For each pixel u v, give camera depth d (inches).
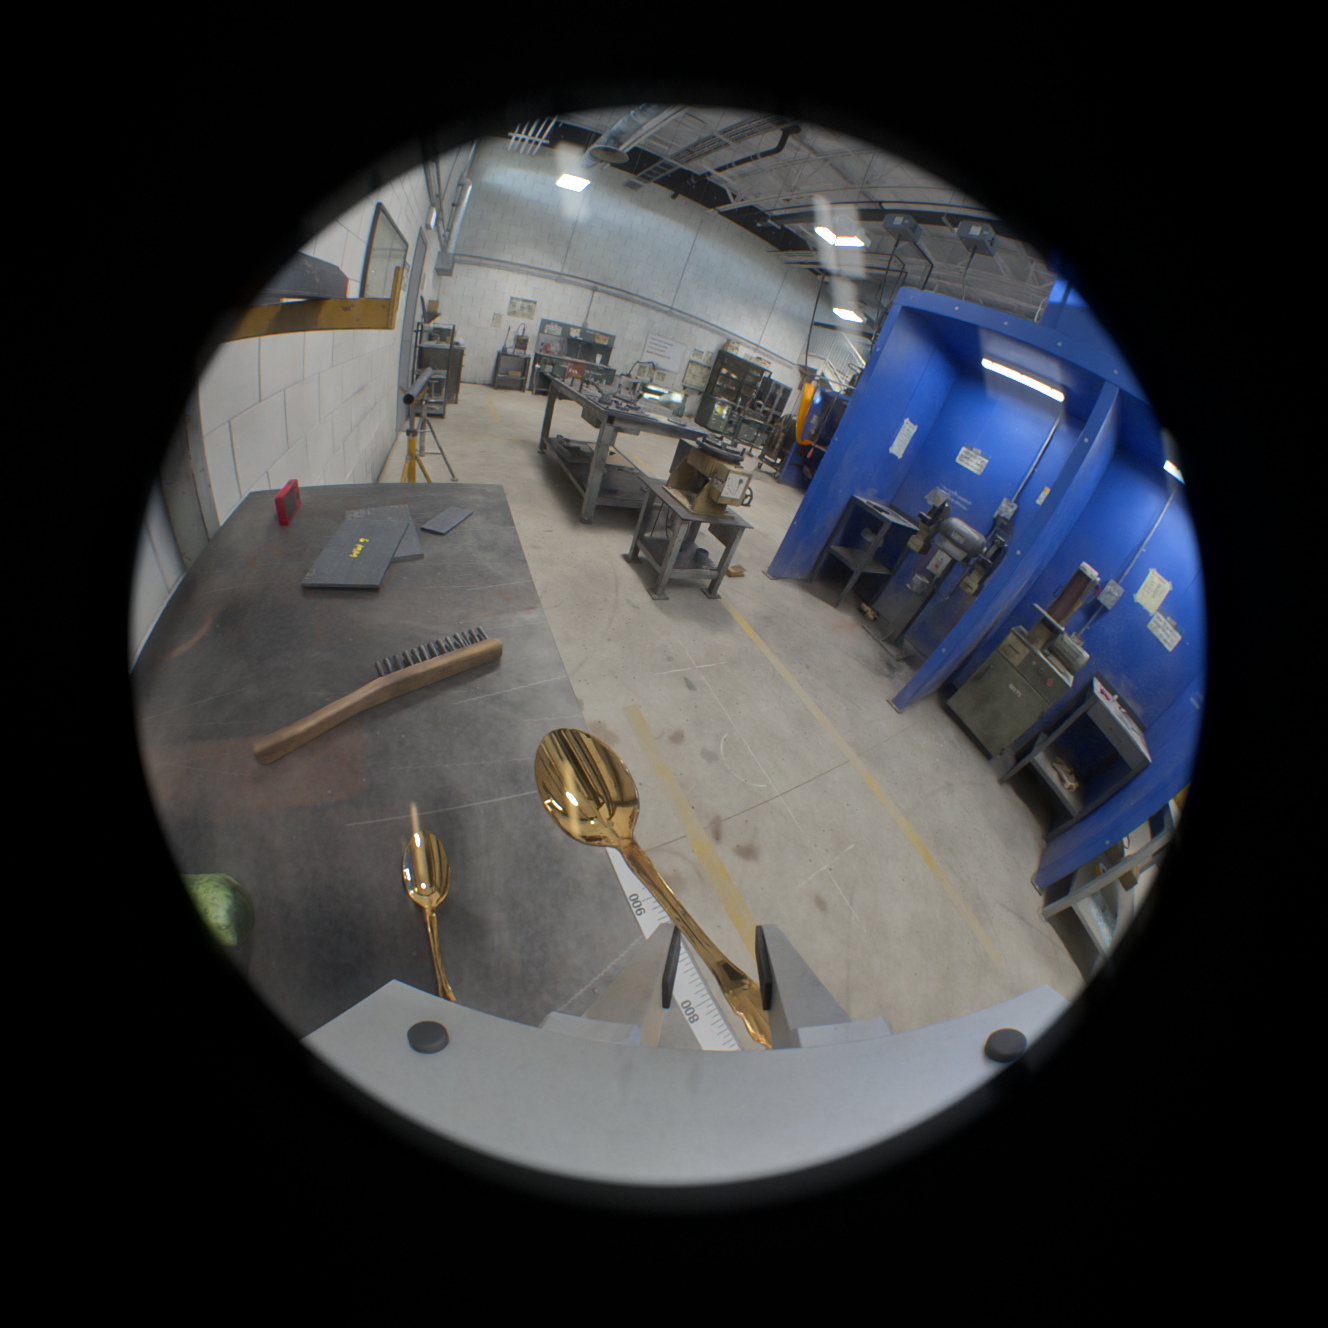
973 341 68.59
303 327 12.22
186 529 14.02
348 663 14.25
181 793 6.97
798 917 43.87
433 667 14.69
